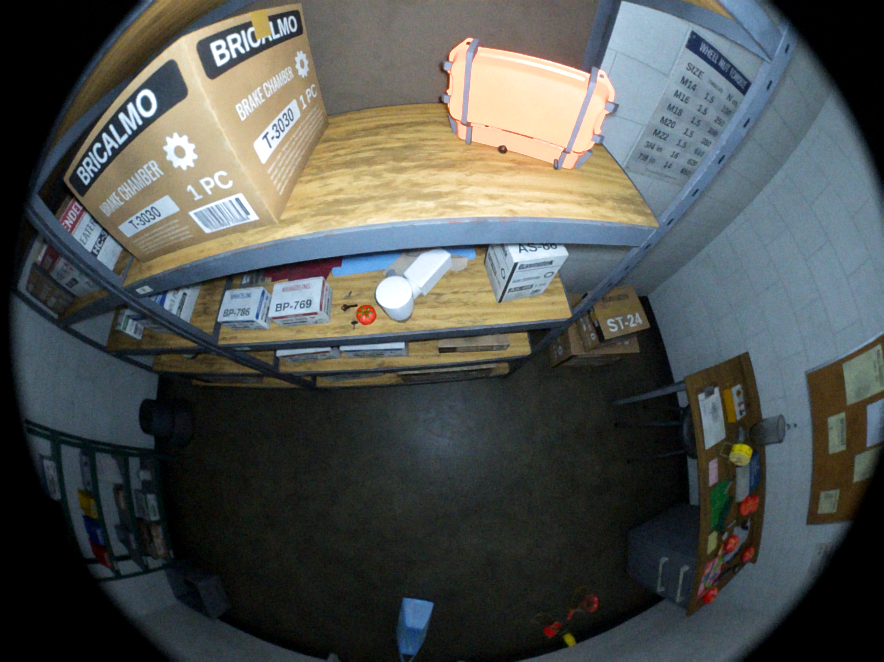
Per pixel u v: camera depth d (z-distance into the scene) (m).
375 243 0.353
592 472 1.397
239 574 0.867
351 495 1.296
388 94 0.474
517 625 0.912
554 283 0.797
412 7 0.275
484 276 0.794
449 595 1.038
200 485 1.127
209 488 1.137
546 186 0.376
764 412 0.726
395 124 0.449
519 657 0.719
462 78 0.276
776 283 0.679
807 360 0.468
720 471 0.703
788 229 0.535
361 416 1.505
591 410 1.570
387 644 0.796
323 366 1.069
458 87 0.291
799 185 0.377
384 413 1.522
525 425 1.527
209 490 1.130
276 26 0.162
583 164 0.420
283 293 0.649
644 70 0.377
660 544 0.855
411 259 0.800
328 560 1.082
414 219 0.332
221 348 0.660
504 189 0.365
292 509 1.204
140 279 0.281
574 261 1.307
